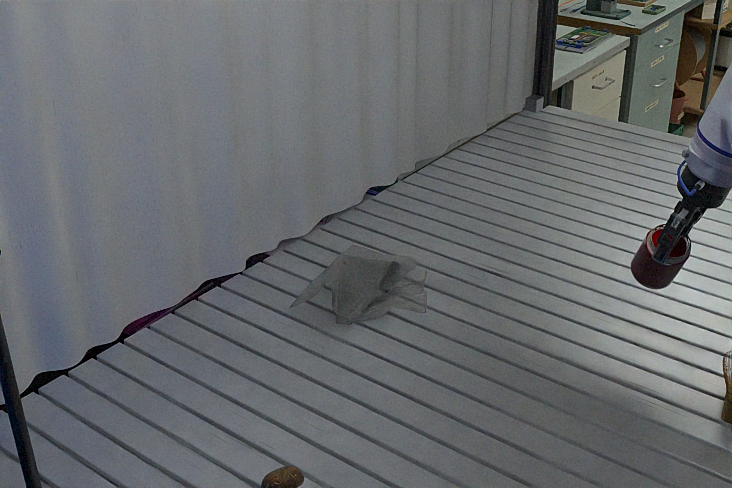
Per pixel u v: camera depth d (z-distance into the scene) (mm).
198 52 1670
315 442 1448
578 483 1359
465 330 1704
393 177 2243
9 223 1477
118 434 1469
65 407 1534
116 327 1691
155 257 1729
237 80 1775
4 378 1115
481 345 1662
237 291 1834
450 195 2190
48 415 1512
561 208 2120
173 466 1404
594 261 1912
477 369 1601
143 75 1582
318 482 1378
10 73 1382
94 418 1504
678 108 4527
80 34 1467
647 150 2395
